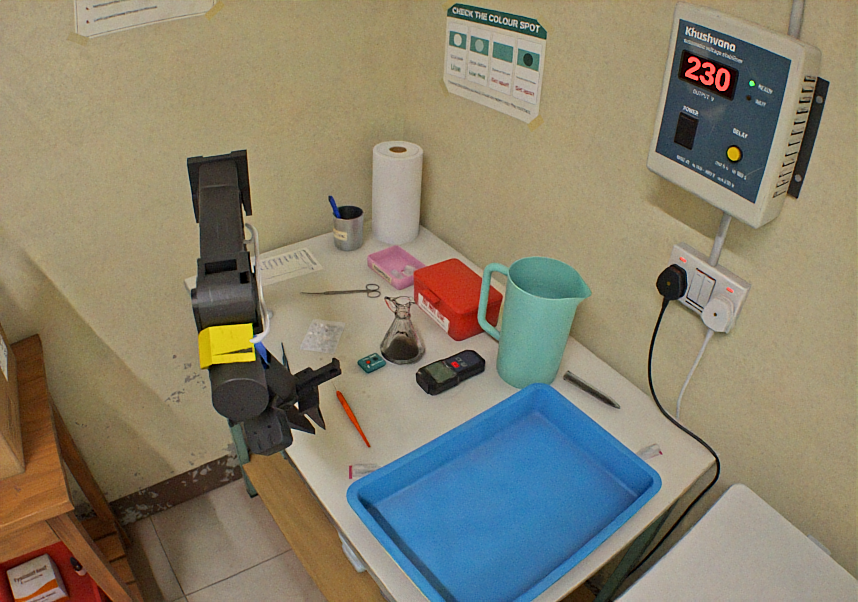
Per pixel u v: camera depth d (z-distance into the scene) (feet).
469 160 4.166
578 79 3.093
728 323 2.654
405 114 4.632
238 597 4.603
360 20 3.935
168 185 3.731
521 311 3.040
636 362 3.442
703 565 2.175
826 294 2.230
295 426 2.429
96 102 3.077
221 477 5.551
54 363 3.768
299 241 4.706
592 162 3.238
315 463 2.836
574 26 2.960
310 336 3.614
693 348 3.035
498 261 4.276
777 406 2.628
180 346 4.481
